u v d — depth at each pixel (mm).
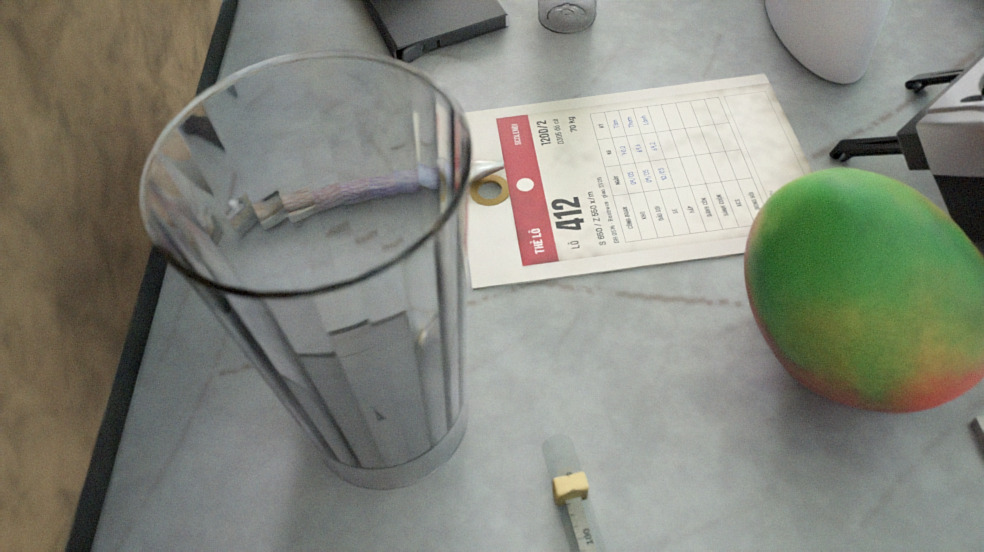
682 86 390
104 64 224
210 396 310
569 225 344
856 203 233
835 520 267
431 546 271
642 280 327
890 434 283
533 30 424
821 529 265
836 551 261
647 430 290
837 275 236
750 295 270
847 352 245
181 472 293
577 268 332
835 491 272
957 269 233
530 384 304
